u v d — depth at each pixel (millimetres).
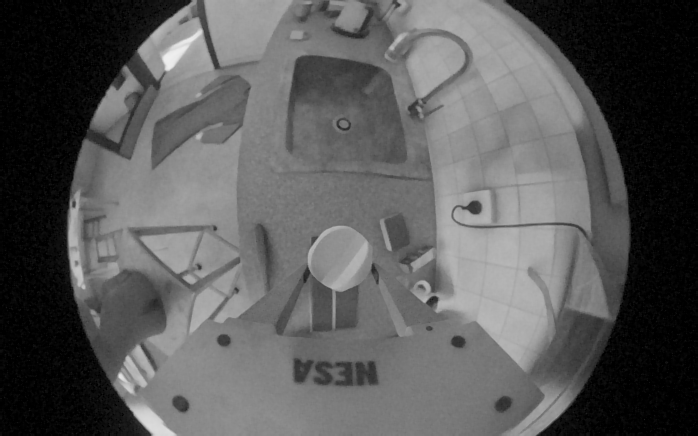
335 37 389
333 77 514
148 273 270
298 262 418
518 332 232
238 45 669
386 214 485
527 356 178
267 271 371
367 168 457
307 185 414
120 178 562
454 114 382
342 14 281
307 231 421
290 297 109
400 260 508
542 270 201
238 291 1116
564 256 145
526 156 213
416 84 489
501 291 310
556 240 168
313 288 429
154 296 263
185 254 989
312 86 548
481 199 334
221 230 1096
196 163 974
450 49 264
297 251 416
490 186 334
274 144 377
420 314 89
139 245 258
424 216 529
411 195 509
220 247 1099
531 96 129
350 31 372
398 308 97
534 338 180
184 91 763
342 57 407
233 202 1116
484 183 350
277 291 113
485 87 241
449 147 442
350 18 295
